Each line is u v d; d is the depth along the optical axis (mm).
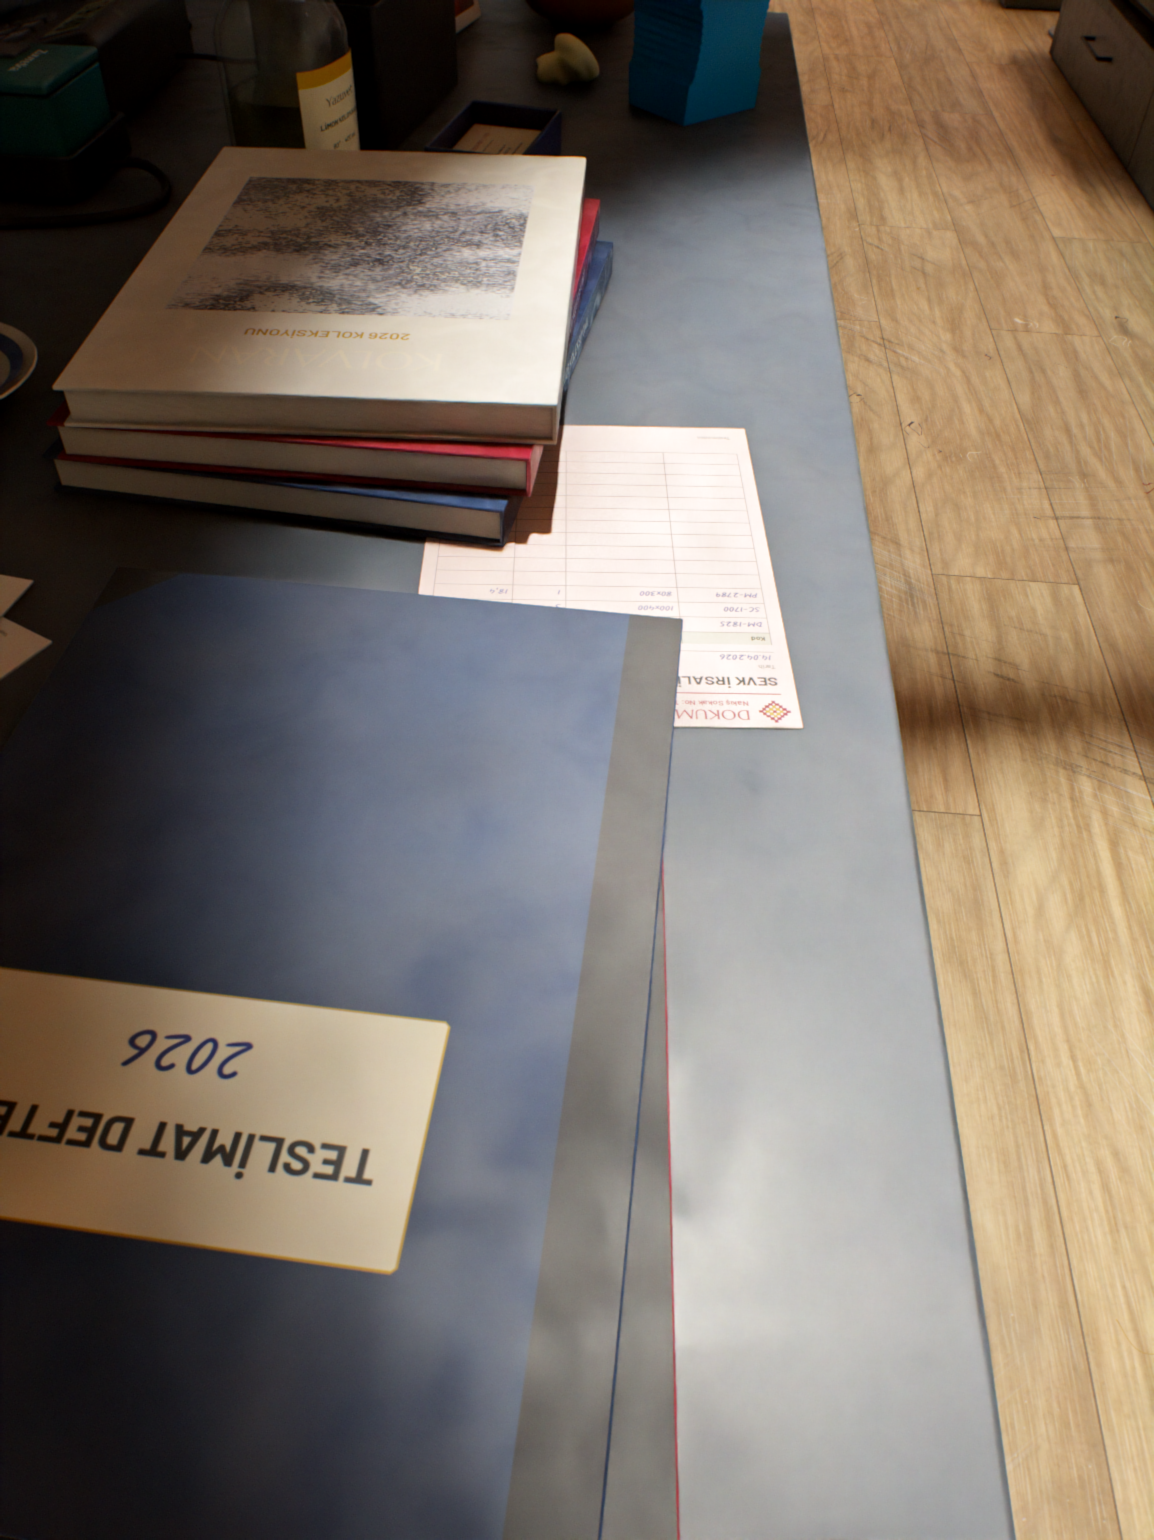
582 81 937
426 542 513
